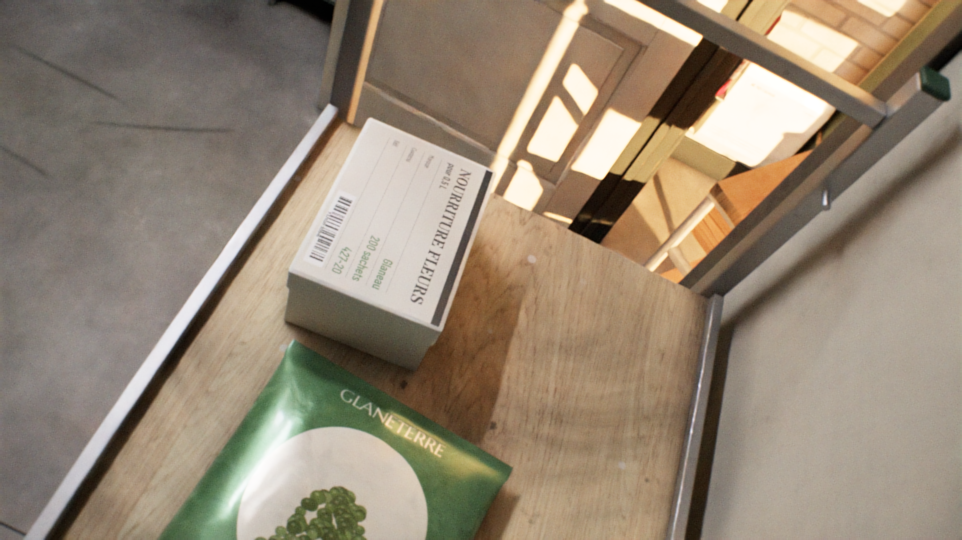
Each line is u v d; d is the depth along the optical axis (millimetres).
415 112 2465
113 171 2241
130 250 2127
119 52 2481
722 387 885
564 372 793
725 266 878
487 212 873
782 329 807
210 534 546
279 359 698
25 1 2464
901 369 584
